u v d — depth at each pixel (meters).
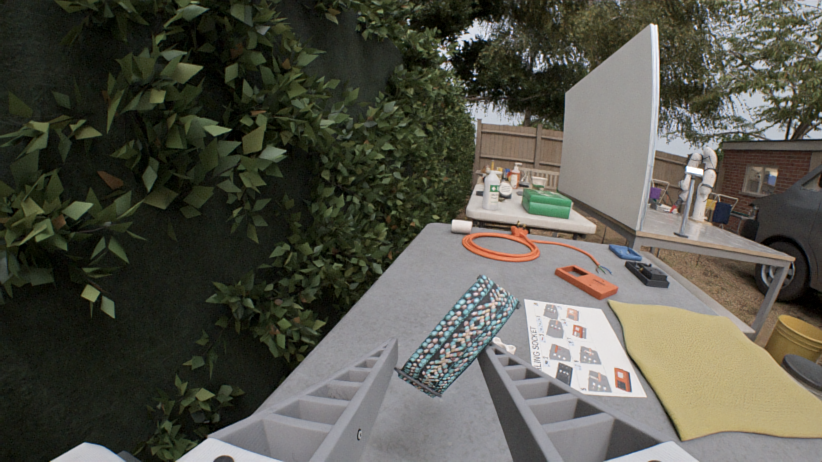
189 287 0.389
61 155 0.159
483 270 0.554
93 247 0.224
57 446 0.137
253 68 0.386
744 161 3.279
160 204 0.307
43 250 0.160
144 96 0.223
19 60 0.100
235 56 0.337
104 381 0.223
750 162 3.106
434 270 0.549
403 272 0.534
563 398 0.060
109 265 0.247
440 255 0.630
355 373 0.096
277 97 0.441
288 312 0.575
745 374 0.172
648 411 0.182
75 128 0.160
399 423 0.213
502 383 0.079
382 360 0.107
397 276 0.516
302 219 0.705
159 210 0.323
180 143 0.252
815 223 0.924
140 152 0.253
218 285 0.425
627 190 1.076
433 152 1.364
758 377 0.159
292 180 0.642
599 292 0.421
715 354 0.223
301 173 0.672
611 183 1.264
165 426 0.279
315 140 0.502
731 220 3.734
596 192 1.479
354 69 0.830
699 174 0.804
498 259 0.607
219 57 0.334
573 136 1.973
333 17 0.569
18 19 0.085
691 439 0.134
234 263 0.492
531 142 5.655
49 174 0.154
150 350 0.306
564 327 0.351
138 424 0.260
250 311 0.505
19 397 0.113
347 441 0.055
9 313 0.119
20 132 0.109
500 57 6.795
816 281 0.884
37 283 0.128
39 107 0.133
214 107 0.387
